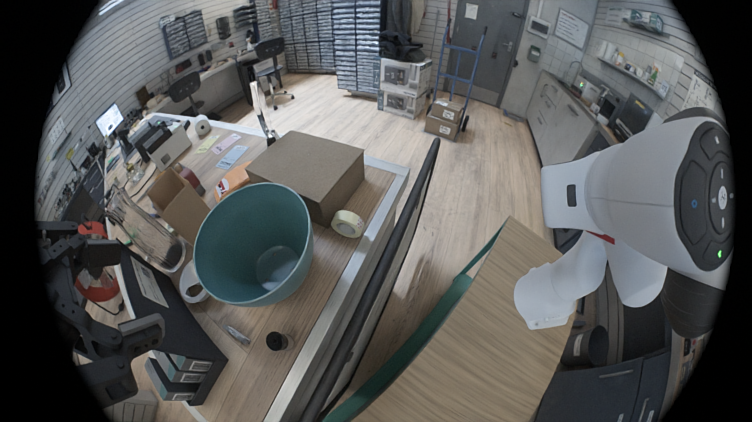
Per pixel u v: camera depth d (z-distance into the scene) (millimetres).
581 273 268
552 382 575
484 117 2464
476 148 1968
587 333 639
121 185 433
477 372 346
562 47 1585
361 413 290
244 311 267
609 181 88
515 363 347
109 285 553
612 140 689
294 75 3462
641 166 50
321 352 271
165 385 93
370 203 420
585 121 1030
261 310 273
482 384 325
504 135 2208
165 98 1274
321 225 379
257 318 264
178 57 1406
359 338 401
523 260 528
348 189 402
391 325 968
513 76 2280
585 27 1154
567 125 1313
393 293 1079
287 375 217
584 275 263
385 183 457
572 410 329
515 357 357
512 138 2186
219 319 249
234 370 201
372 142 1930
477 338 399
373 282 347
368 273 438
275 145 412
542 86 1947
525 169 1820
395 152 1844
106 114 632
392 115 2296
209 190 428
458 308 449
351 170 384
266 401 181
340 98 2597
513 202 1529
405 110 2203
